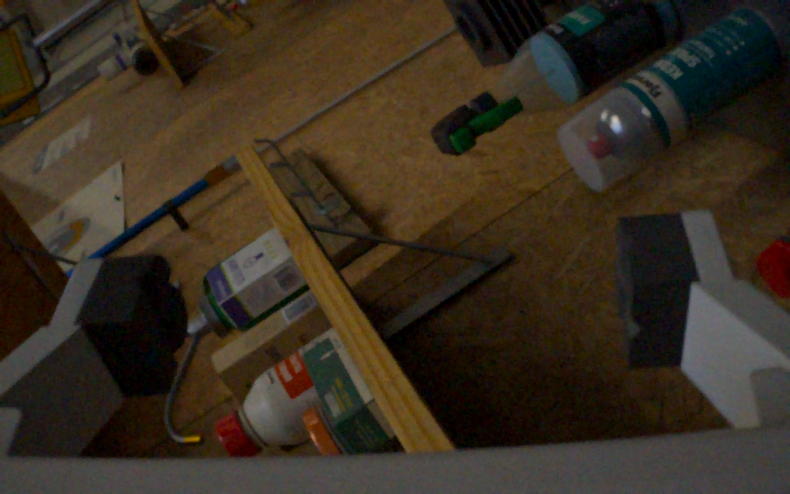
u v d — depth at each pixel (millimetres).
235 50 2224
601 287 734
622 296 130
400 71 1433
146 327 129
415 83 1351
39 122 3037
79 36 5221
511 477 85
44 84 1290
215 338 998
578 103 1029
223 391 896
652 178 826
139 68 2141
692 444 84
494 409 679
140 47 2184
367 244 980
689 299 115
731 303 108
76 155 2208
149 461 94
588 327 702
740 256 676
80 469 93
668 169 825
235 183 1386
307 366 501
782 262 455
